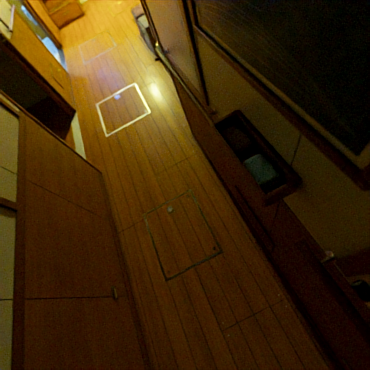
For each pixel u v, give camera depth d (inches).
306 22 10.87
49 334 34.25
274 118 19.28
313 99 13.11
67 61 145.37
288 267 44.06
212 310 56.28
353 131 11.52
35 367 30.00
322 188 17.68
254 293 55.39
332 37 9.98
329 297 29.60
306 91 13.33
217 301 56.88
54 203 51.54
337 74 10.70
